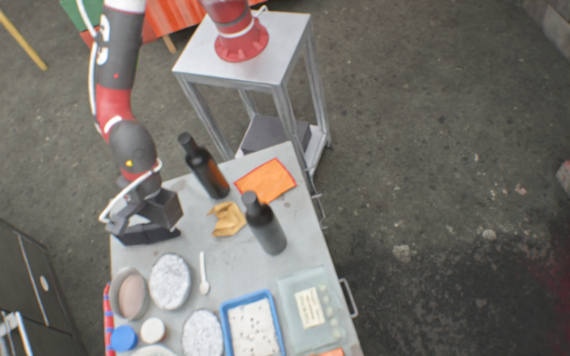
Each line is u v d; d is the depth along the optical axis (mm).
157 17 2574
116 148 905
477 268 1754
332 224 1982
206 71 1481
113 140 903
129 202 1074
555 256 1710
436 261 1803
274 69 1424
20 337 1463
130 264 1158
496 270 1734
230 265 1102
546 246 1740
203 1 1267
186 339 1008
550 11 2208
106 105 974
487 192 1921
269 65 1438
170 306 1027
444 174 2010
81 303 2008
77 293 2041
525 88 2179
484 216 1865
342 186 2079
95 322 1944
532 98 2138
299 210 1148
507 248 1771
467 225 1859
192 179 1271
